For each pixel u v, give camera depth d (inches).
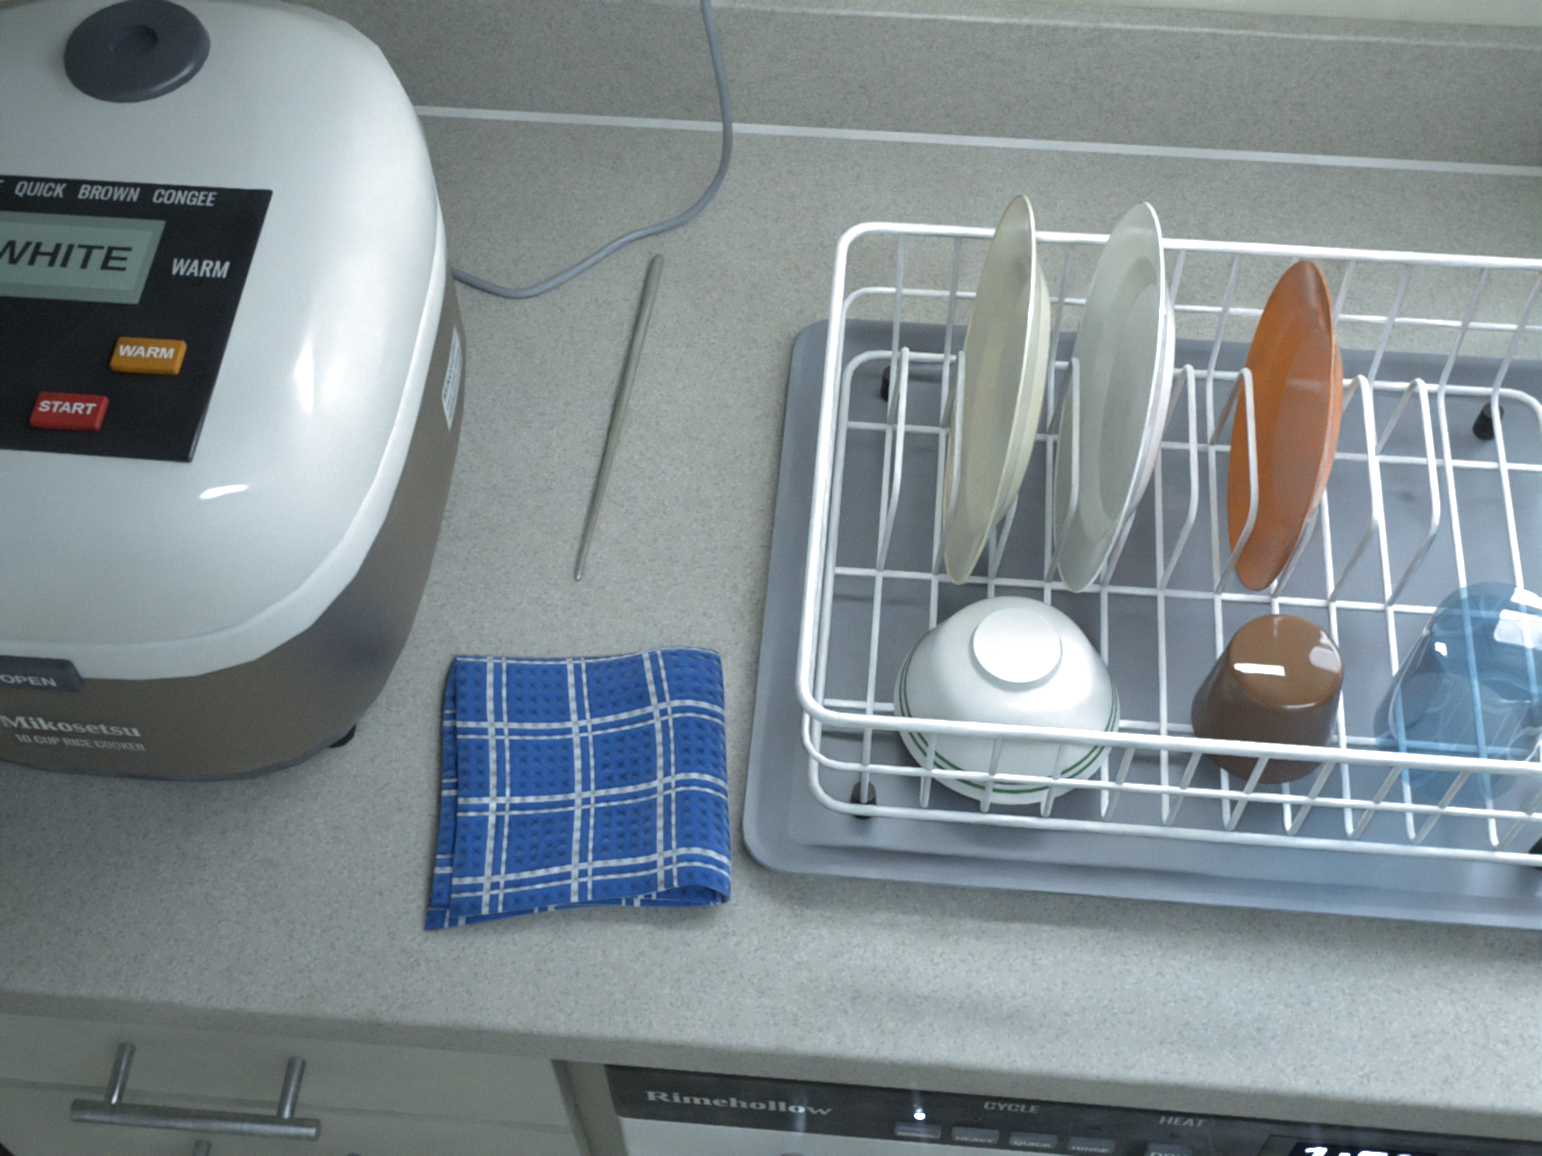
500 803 40.03
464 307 47.86
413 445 39.15
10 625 34.67
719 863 39.07
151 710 36.98
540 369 46.78
